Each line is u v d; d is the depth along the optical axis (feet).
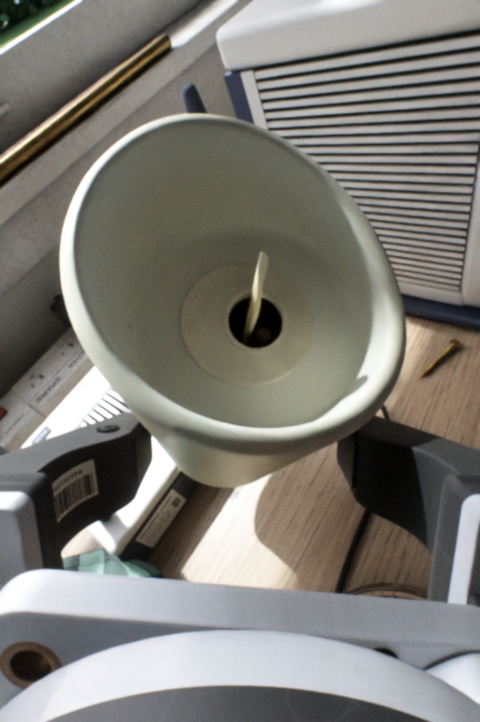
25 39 1.405
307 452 0.292
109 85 1.401
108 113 1.403
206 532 0.908
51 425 1.108
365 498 0.356
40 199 1.403
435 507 0.298
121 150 0.294
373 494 0.348
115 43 1.636
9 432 1.209
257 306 0.335
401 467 0.324
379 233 0.944
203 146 0.339
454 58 0.604
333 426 0.280
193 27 1.632
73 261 0.263
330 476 0.885
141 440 0.386
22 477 0.202
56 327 1.650
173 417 0.256
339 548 0.794
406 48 0.630
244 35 0.764
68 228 0.270
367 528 0.797
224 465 0.356
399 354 0.331
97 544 0.988
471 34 0.628
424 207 0.824
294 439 0.268
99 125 1.392
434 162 0.741
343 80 0.795
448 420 0.866
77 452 0.321
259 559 0.834
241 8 1.680
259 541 0.856
